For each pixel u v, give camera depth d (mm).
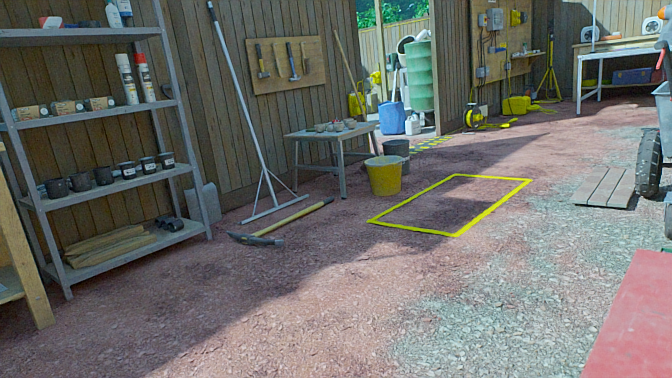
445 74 5462
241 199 3575
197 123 3209
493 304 1767
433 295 1889
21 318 2173
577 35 7209
